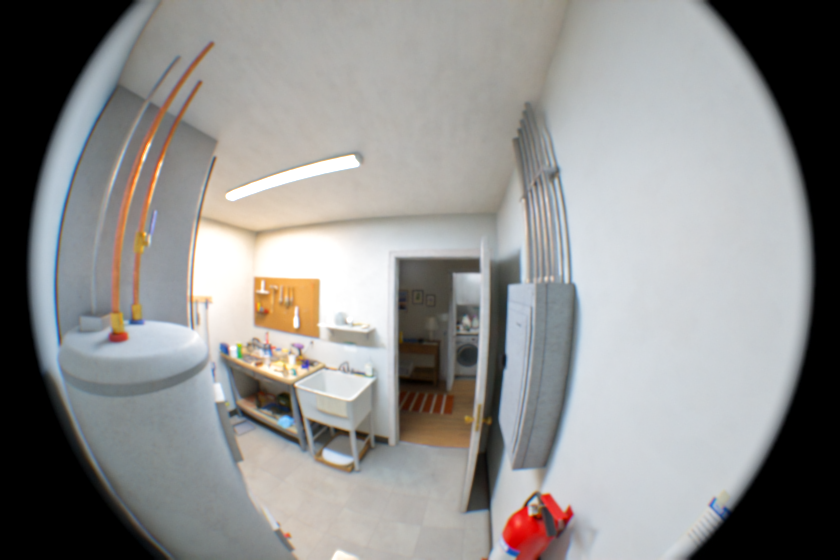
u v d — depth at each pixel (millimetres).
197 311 1557
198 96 384
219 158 832
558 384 517
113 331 132
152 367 176
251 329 2381
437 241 2039
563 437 447
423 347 3611
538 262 748
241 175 1078
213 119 543
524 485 595
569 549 148
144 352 177
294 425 1726
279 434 1754
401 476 1451
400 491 1255
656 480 92
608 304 368
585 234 470
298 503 907
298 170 1105
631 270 294
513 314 774
